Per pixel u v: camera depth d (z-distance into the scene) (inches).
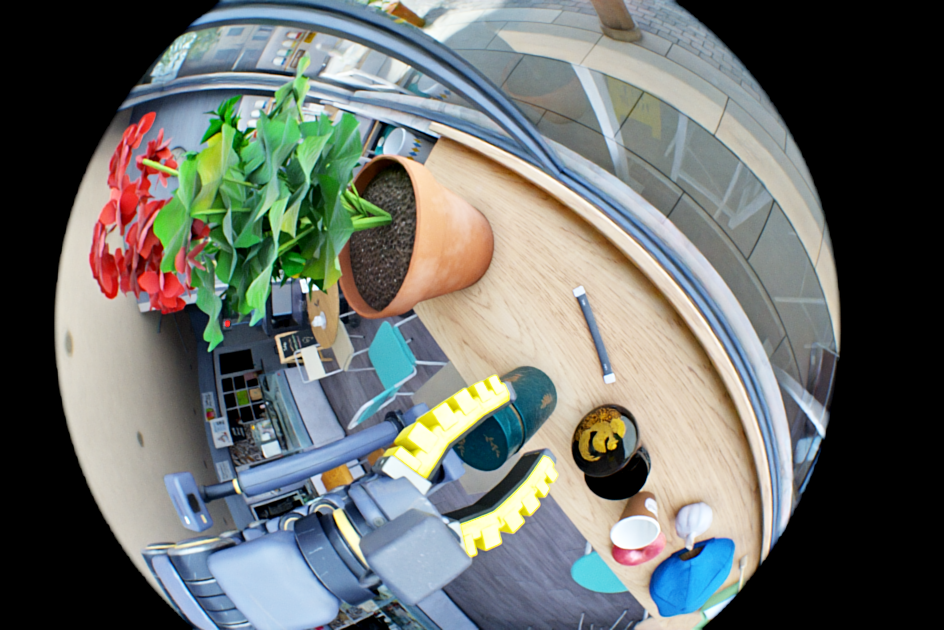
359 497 2.96
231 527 98.38
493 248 12.35
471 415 4.61
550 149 21.42
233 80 27.88
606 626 27.17
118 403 24.40
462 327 14.74
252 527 7.23
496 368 13.43
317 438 131.07
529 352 11.94
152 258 2.63
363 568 2.12
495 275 12.73
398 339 56.80
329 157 5.22
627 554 6.88
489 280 13.03
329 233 5.50
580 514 10.15
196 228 3.02
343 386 133.06
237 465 164.17
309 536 2.20
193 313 176.49
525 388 9.78
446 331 15.69
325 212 5.38
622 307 8.58
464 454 9.19
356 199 8.24
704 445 5.70
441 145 13.83
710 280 16.38
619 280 8.52
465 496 74.66
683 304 5.94
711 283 16.33
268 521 8.27
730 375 4.51
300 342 121.57
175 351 116.07
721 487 4.35
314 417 141.42
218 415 172.52
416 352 81.21
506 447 7.74
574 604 41.86
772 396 8.70
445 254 9.06
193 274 5.05
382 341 60.64
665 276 6.33
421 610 85.28
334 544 2.25
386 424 20.18
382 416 104.87
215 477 125.94
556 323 10.79
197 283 5.28
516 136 18.34
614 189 22.96
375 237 10.58
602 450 7.45
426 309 16.70
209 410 167.95
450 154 13.47
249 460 176.88
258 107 46.81
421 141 49.66
